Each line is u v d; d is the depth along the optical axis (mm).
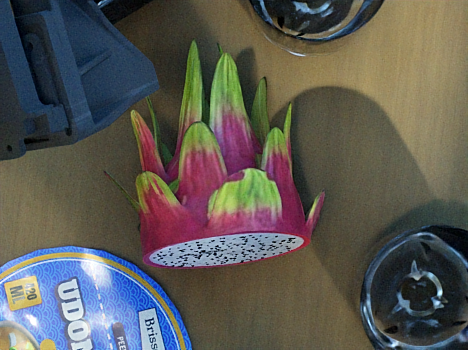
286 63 771
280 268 768
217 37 773
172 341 766
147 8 774
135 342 768
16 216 773
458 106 768
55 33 499
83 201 772
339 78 770
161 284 770
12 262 772
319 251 768
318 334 767
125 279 769
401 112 769
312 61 771
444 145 768
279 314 768
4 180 773
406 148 768
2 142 511
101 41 551
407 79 769
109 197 772
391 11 770
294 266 768
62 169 773
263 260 769
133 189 771
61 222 772
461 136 768
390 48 770
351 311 767
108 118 524
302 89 771
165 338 767
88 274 770
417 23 770
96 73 545
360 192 768
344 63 770
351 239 768
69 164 773
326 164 769
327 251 768
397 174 768
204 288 769
